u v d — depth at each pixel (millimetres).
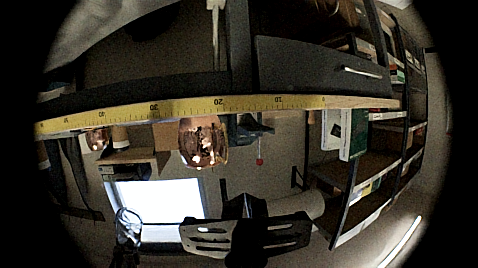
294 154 1170
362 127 398
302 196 834
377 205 1034
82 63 646
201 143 278
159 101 221
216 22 288
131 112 210
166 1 161
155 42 821
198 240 150
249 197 229
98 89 212
